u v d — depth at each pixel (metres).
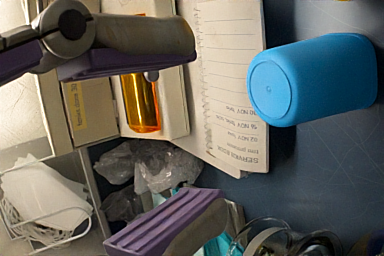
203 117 0.375
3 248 0.481
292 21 0.266
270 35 0.297
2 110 0.440
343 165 0.260
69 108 0.372
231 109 0.314
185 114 0.392
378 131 0.218
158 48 0.069
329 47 0.183
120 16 0.061
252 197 0.402
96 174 0.545
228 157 0.343
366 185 0.240
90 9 0.354
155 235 0.068
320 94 0.174
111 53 0.058
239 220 0.429
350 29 0.215
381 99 0.208
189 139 0.423
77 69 0.058
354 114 0.236
